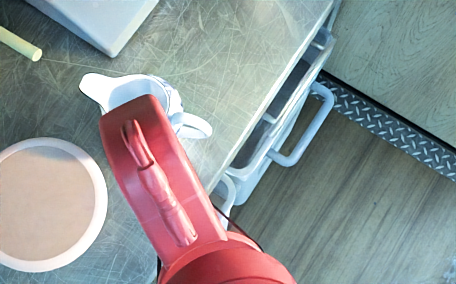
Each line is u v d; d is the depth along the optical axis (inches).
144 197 11.03
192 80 28.27
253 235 61.61
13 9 29.26
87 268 26.26
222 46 28.66
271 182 62.90
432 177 62.81
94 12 26.59
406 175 62.90
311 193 62.57
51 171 25.51
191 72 28.37
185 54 28.59
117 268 26.24
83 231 24.92
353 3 48.48
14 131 27.79
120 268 26.24
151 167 10.22
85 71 28.45
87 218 25.01
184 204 11.25
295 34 28.76
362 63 57.10
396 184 62.68
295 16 28.98
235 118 27.80
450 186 62.56
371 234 61.48
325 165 63.26
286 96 46.03
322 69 64.34
